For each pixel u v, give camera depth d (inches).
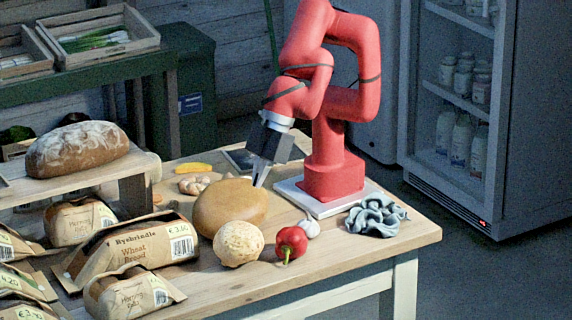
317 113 109.97
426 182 188.98
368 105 116.27
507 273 170.88
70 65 172.28
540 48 166.17
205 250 114.34
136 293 102.85
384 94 193.43
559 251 176.08
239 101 219.85
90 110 205.35
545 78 168.89
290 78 109.62
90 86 171.63
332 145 120.22
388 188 194.64
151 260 109.82
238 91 219.59
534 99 169.31
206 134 201.69
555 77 169.86
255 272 110.67
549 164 176.02
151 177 125.63
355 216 118.02
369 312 162.55
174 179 127.55
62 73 168.20
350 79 201.28
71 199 116.92
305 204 120.82
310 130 197.96
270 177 127.68
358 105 116.55
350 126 204.91
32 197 108.77
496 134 168.34
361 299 165.46
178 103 196.55
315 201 121.36
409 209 121.02
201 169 128.66
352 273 116.26
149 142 199.03
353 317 161.53
